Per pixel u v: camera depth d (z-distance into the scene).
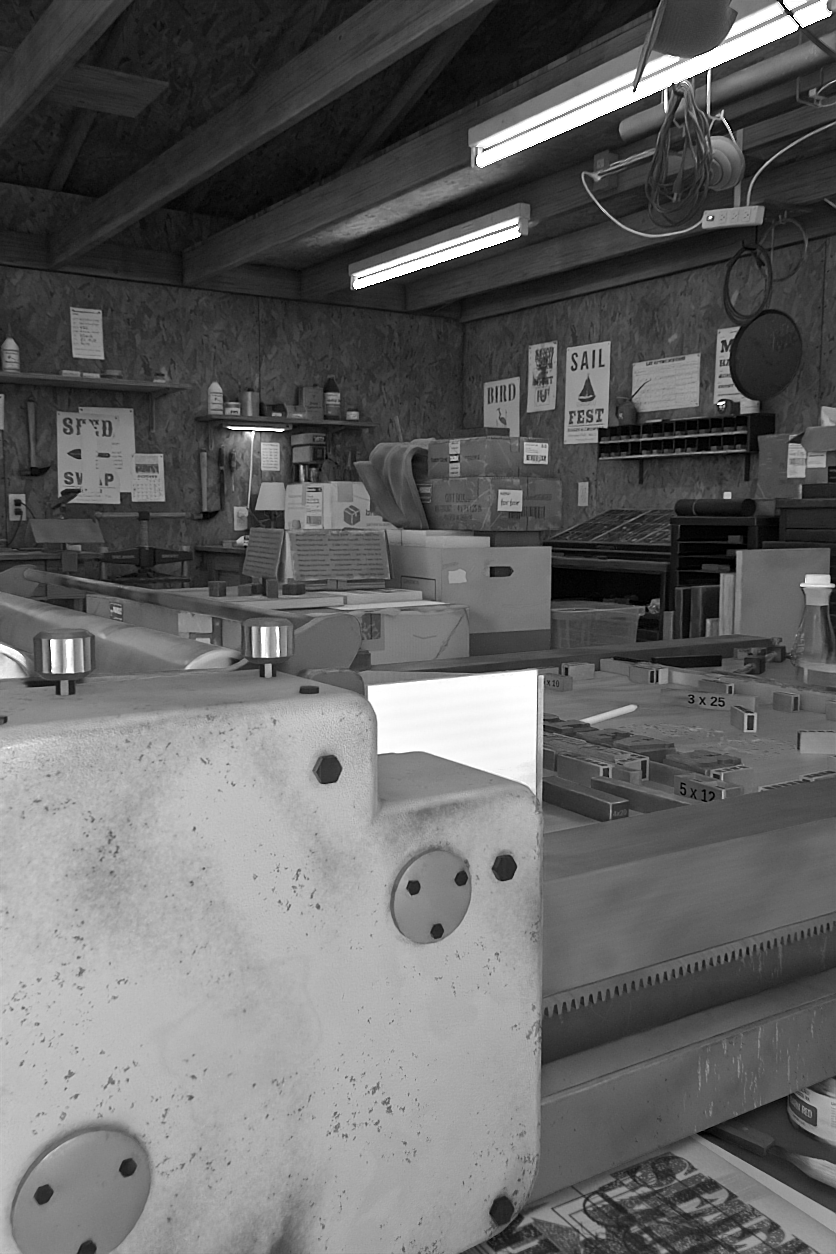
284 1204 0.412
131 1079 0.376
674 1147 1.035
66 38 2.597
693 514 4.071
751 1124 1.108
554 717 1.056
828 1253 0.893
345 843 0.413
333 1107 0.420
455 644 2.473
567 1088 0.646
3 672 0.523
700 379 4.783
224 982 0.391
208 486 5.448
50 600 4.898
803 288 4.335
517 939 0.462
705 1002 0.741
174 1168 0.387
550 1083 0.650
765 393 4.083
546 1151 0.632
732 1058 0.712
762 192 3.984
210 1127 0.393
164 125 4.755
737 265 4.590
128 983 0.372
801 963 0.792
